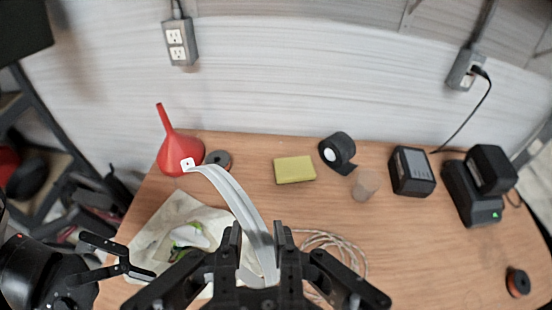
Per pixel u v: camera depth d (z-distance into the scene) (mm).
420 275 330
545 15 267
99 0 342
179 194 447
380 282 328
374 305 76
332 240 393
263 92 521
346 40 413
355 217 432
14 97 451
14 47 216
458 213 428
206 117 590
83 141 716
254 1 367
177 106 564
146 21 390
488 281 295
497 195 373
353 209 447
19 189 559
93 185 494
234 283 85
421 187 431
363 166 541
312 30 403
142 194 442
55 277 117
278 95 525
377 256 366
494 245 353
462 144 609
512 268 302
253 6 374
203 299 299
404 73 453
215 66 473
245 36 419
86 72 479
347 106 536
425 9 342
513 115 495
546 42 310
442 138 595
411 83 470
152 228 382
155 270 291
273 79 493
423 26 368
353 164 532
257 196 464
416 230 404
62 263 128
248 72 482
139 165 802
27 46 243
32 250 106
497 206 382
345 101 526
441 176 518
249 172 513
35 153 723
